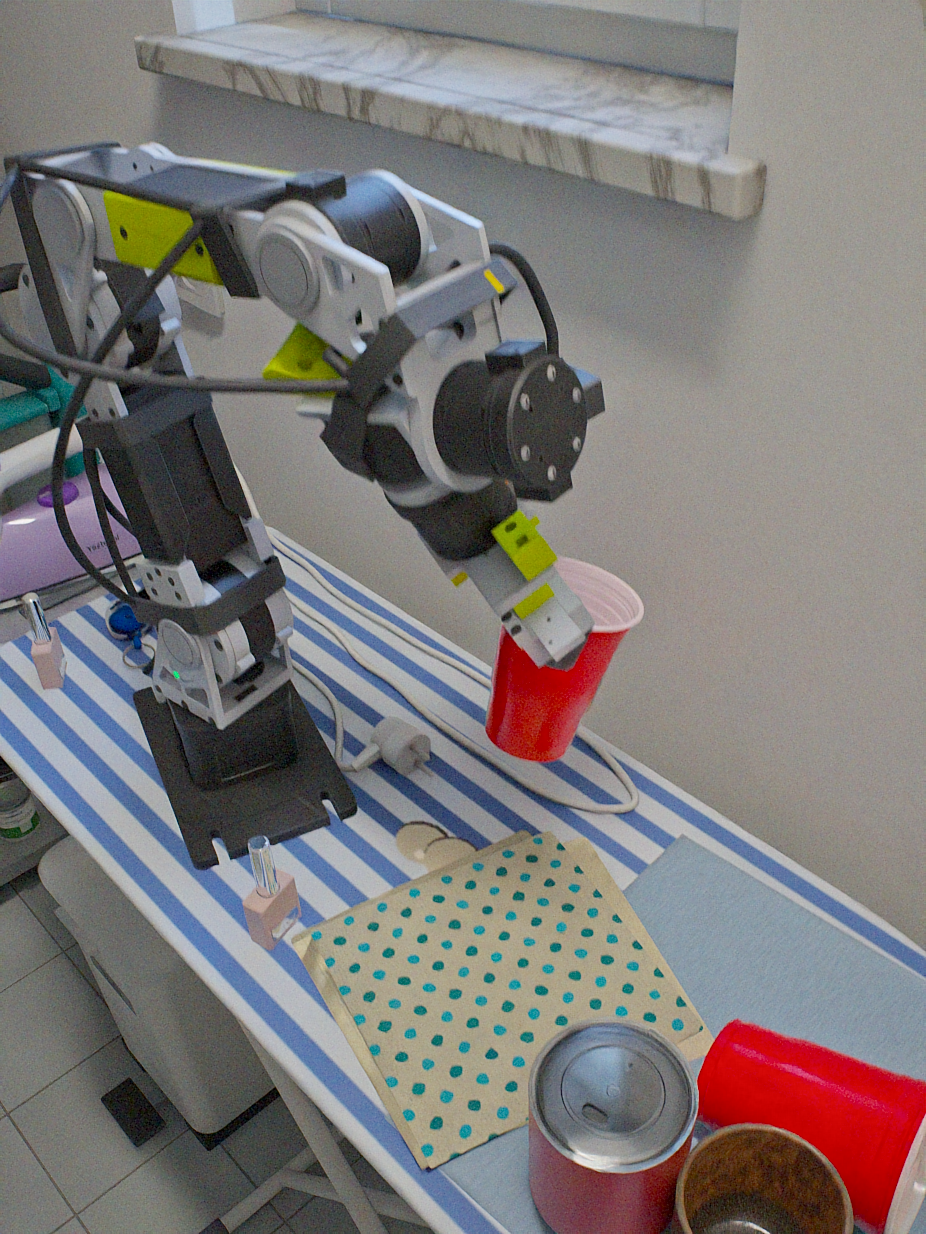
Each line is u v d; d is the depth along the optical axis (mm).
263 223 547
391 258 554
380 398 561
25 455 1094
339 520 1194
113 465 745
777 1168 592
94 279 679
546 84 806
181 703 856
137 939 1324
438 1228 625
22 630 1109
